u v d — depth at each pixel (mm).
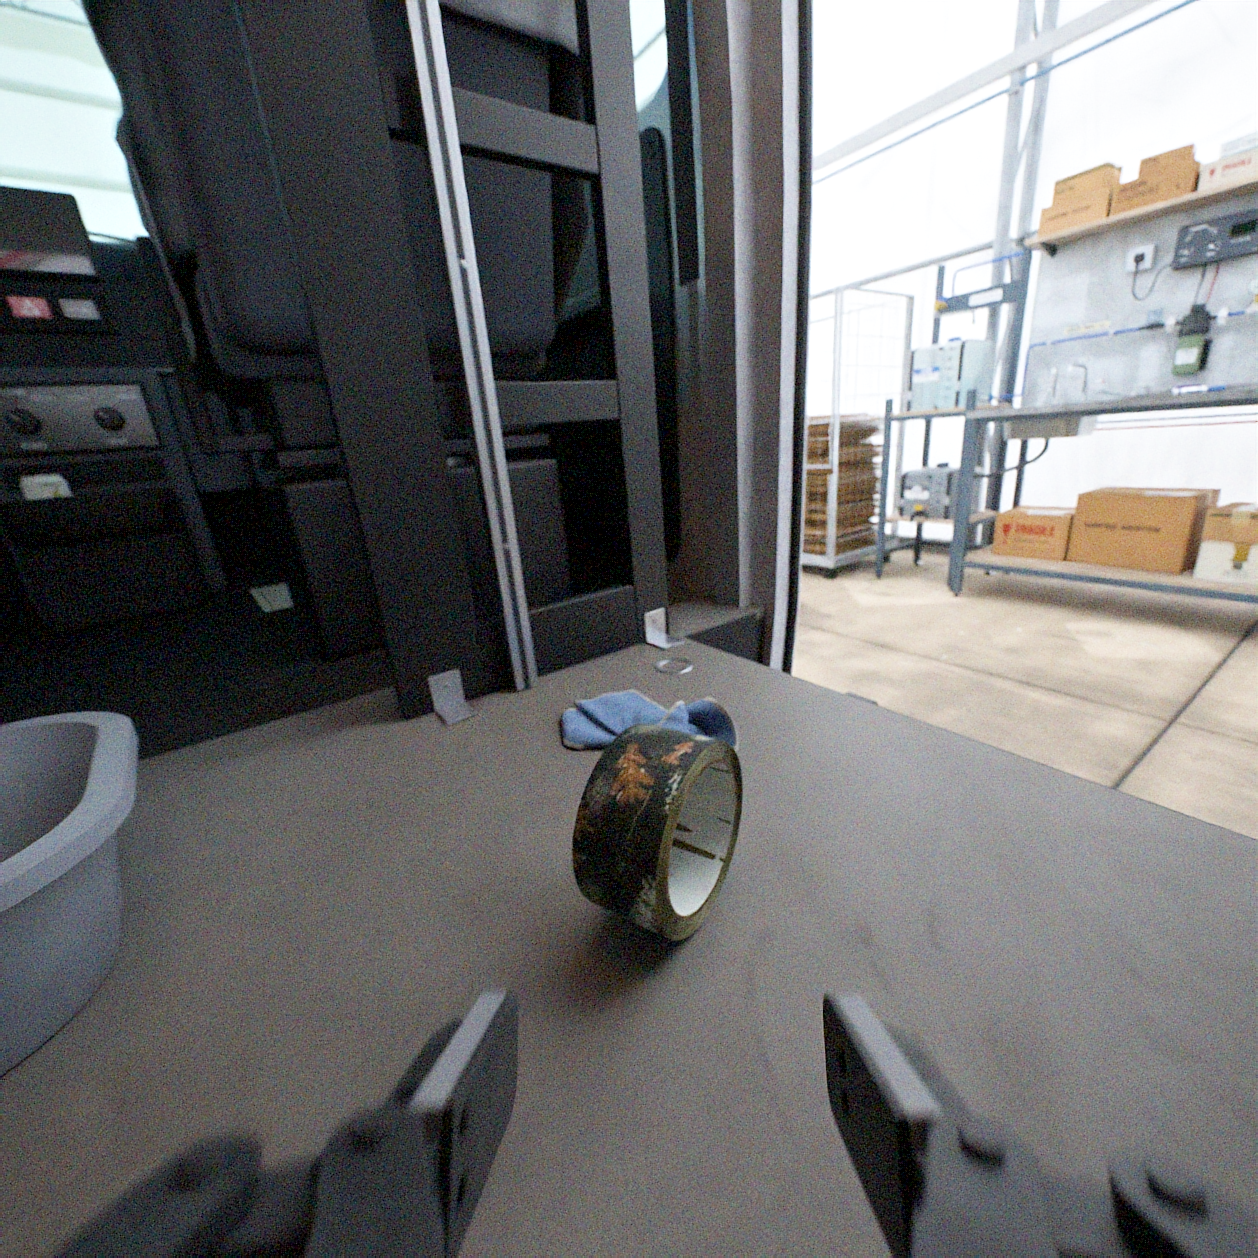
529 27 713
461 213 542
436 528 613
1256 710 1661
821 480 3317
